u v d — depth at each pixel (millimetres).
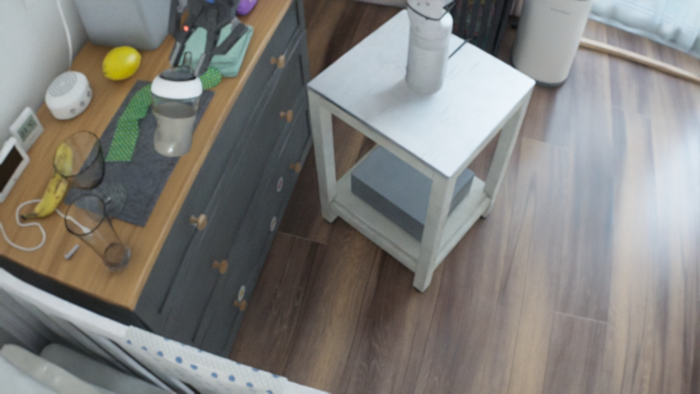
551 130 2035
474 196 1710
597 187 1896
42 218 985
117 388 1078
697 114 2093
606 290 1686
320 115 1373
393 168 1647
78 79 1091
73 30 1208
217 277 1330
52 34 1131
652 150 1983
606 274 1716
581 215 1837
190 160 1045
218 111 1108
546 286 1704
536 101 2113
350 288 1722
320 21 2380
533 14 1907
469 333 1634
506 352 1597
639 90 2156
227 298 1437
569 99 2120
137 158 1047
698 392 1464
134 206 988
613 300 1666
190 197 1091
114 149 1058
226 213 1304
